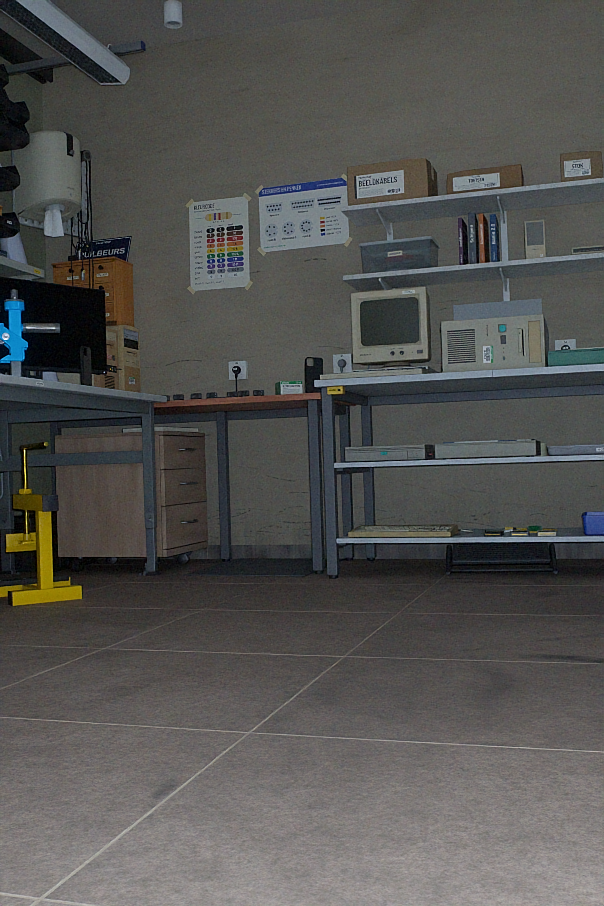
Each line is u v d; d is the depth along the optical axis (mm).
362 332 3817
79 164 4086
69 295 3890
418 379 3378
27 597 3048
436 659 2023
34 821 1149
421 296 3734
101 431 4563
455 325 3393
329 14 4218
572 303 3913
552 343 3937
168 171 4462
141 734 1518
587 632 2268
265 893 937
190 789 1250
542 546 3570
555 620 2449
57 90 4643
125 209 4529
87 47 3516
